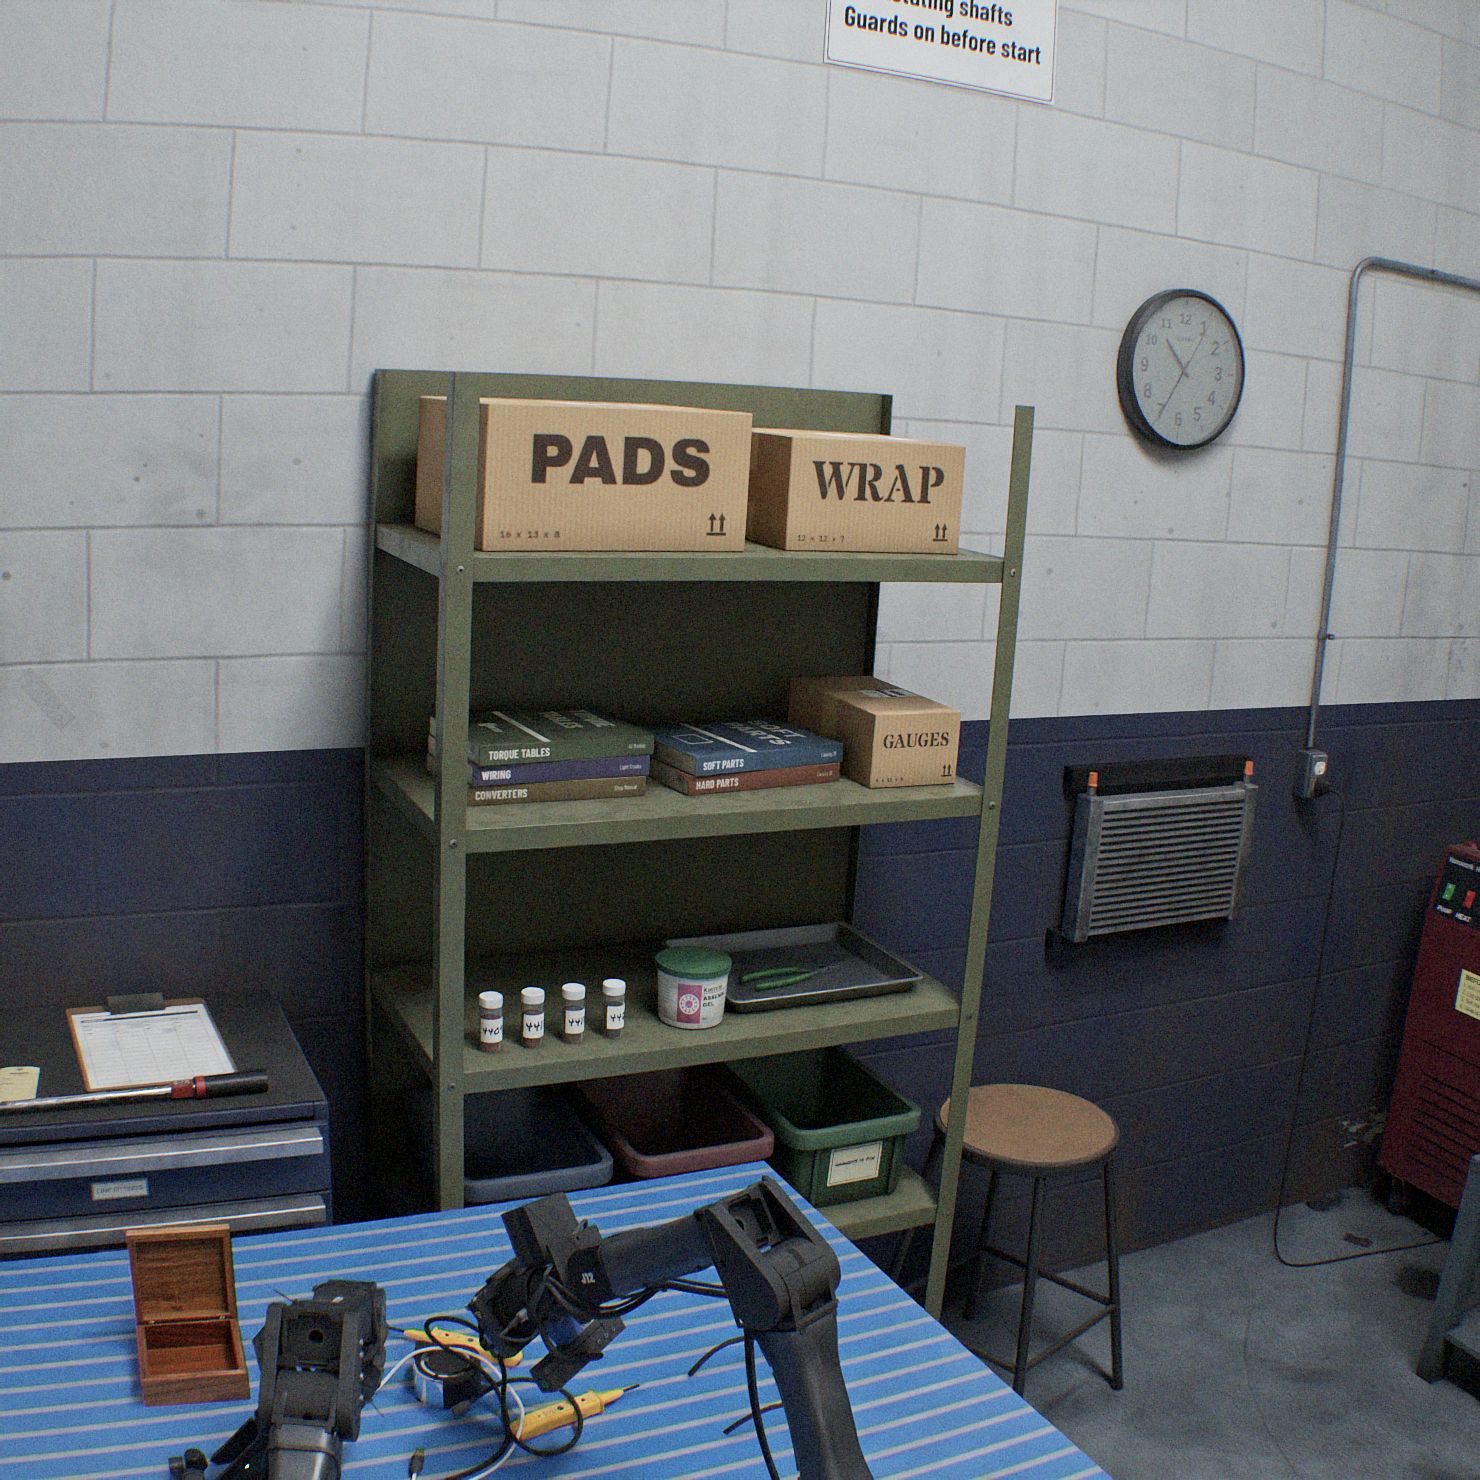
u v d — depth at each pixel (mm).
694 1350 1934
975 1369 1916
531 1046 2387
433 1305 1988
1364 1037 3851
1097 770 3221
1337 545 3437
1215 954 3533
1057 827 3245
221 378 2358
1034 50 2837
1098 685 3213
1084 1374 3140
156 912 2489
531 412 2162
